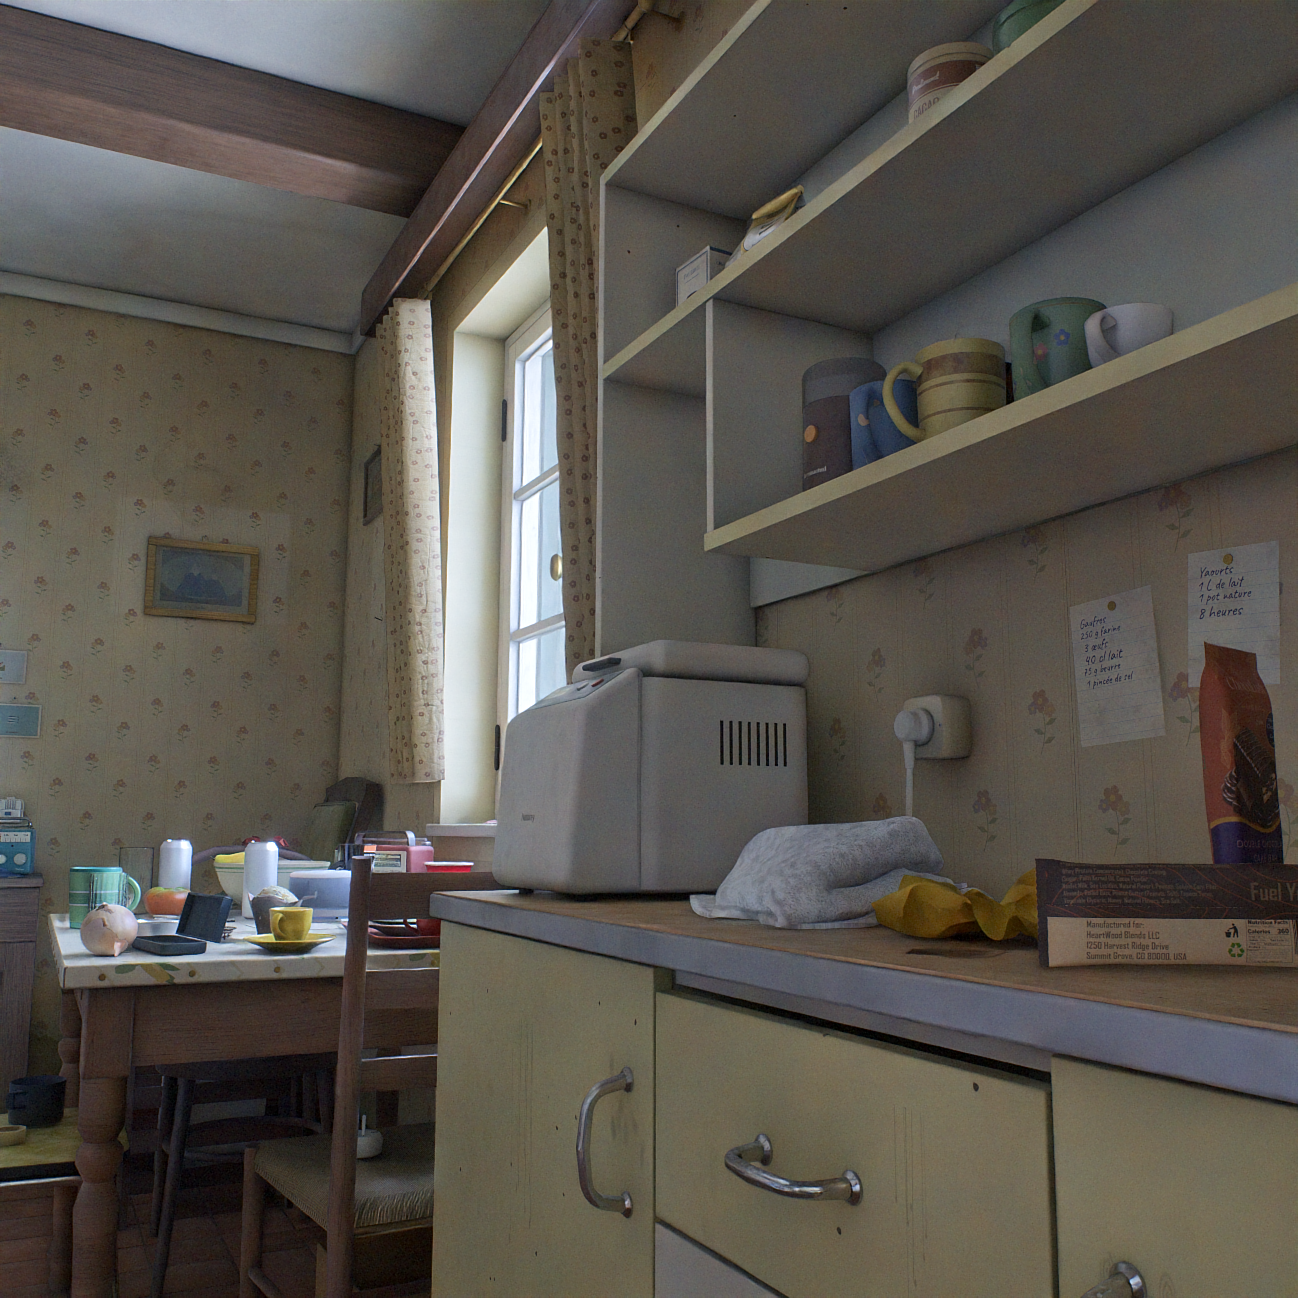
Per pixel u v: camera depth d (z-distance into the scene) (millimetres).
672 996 960
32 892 3241
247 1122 2859
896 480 1100
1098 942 682
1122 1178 563
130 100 2595
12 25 2504
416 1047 3048
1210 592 1066
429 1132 1939
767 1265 816
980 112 1046
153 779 3754
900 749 1438
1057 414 923
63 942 1970
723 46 1428
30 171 3159
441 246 3138
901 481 1103
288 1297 2432
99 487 3790
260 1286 1770
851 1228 739
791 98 1515
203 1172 2926
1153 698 1113
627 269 1719
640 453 1690
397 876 1582
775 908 959
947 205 1204
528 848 1384
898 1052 714
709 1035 904
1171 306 1114
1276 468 1020
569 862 1288
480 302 3011
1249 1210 504
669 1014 961
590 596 2057
